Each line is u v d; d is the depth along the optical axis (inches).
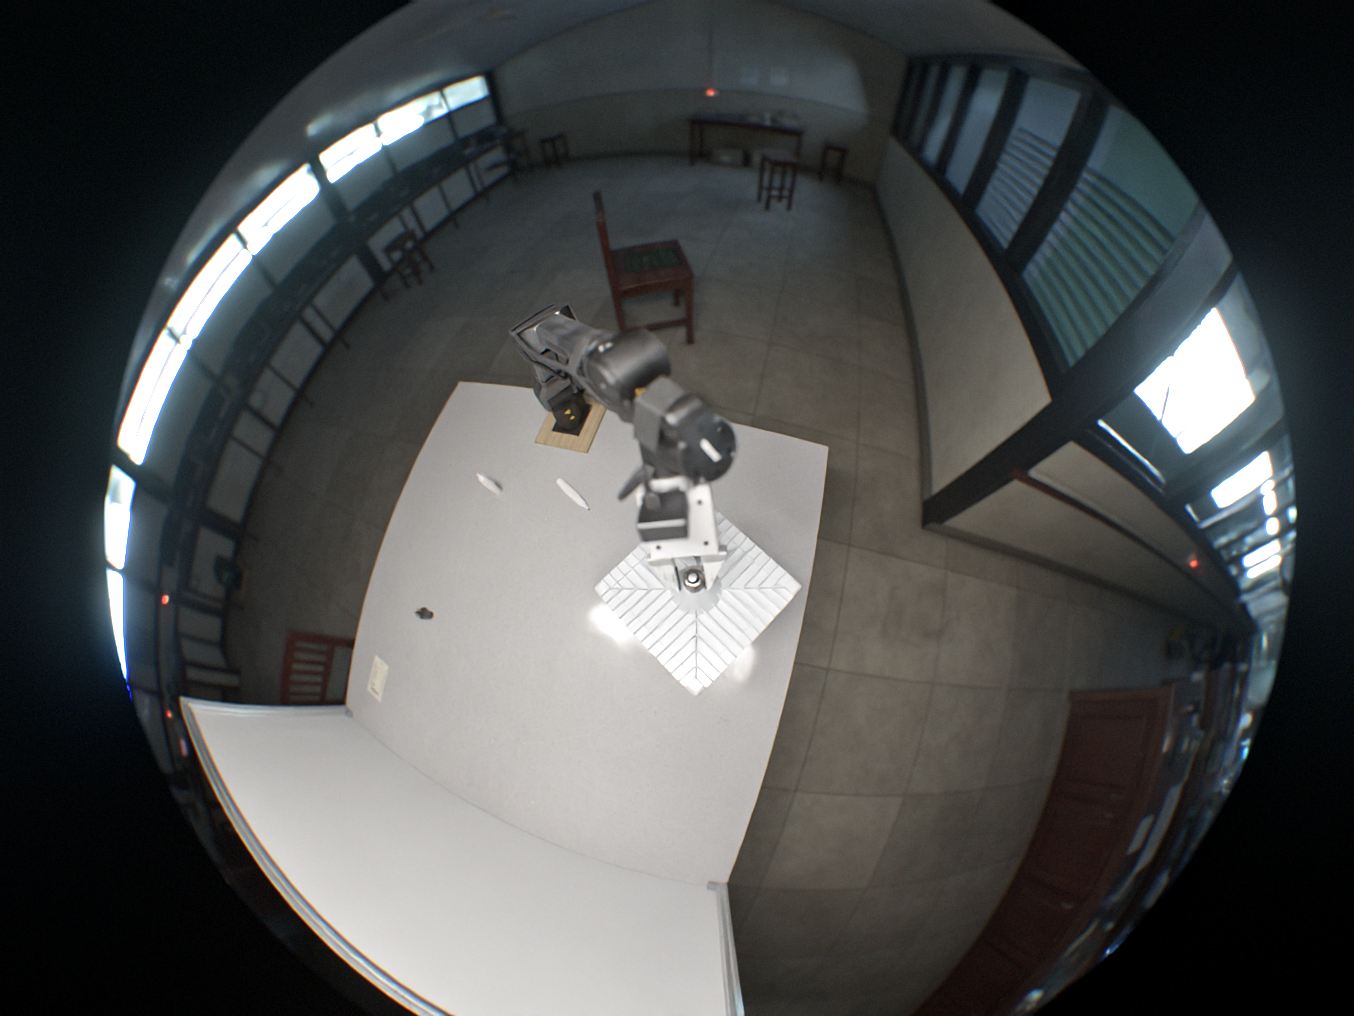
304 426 79.62
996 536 60.78
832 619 62.14
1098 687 52.49
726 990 7.89
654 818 22.79
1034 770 47.97
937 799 49.13
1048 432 32.93
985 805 46.94
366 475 71.80
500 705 25.48
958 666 58.32
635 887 18.49
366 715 23.73
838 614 62.41
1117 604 59.76
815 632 61.43
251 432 62.26
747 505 31.29
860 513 68.66
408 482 32.12
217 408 38.79
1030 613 61.01
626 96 100.25
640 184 121.10
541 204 118.31
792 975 33.54
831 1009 25.01
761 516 30.98
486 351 83.65
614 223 105.88
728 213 108.11
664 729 25.38
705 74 84.54
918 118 70.21
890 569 65.01
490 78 68.47
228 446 50.87
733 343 82.61
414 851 12.20
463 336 86.57
